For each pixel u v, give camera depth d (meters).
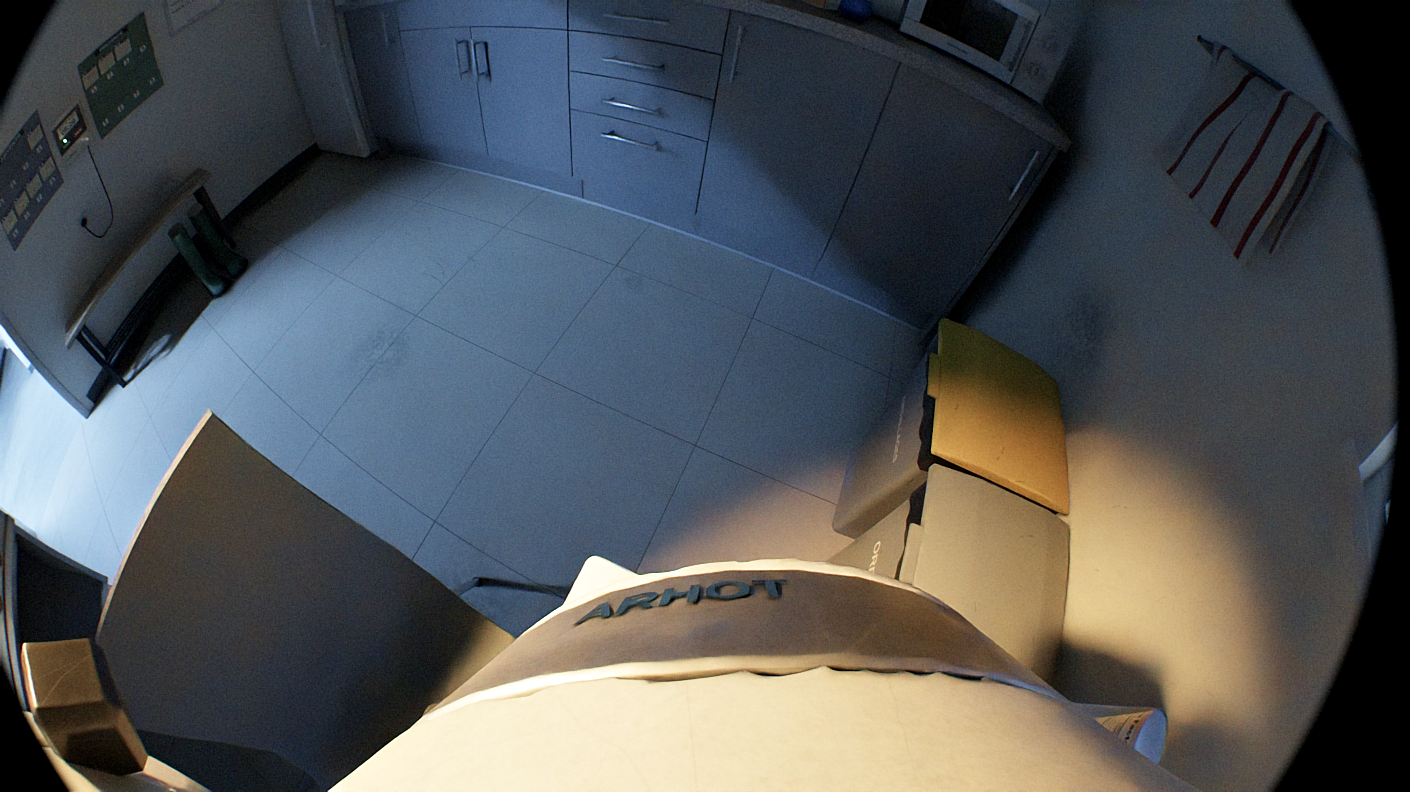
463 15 1.095
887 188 1.109
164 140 0.899
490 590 0.926
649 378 1.284
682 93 1.138
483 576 0.941
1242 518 0.204
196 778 0.356
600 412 1.210
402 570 0.517
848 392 1.327
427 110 1.501
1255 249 0.220
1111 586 0.422
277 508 0.334
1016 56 0.715
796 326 1.450
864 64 0.867
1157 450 0.423
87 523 0.605
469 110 1.442
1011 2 0.628
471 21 1.111
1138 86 0.495
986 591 0.490
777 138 1.141
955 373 0.708
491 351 1.281
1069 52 0.812
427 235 1.543
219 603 0.262
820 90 0.975
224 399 1.061
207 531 0.249
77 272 0.625
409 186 1.724
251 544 0.304
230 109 1.204
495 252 1.511
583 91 1.240
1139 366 0.516
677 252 1.585
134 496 0.771
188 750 0.403
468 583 0.801
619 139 1.300
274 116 1.501
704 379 1.301
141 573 0.168
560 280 1.459
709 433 1.208
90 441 0.779
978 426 0.642
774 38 0.908
